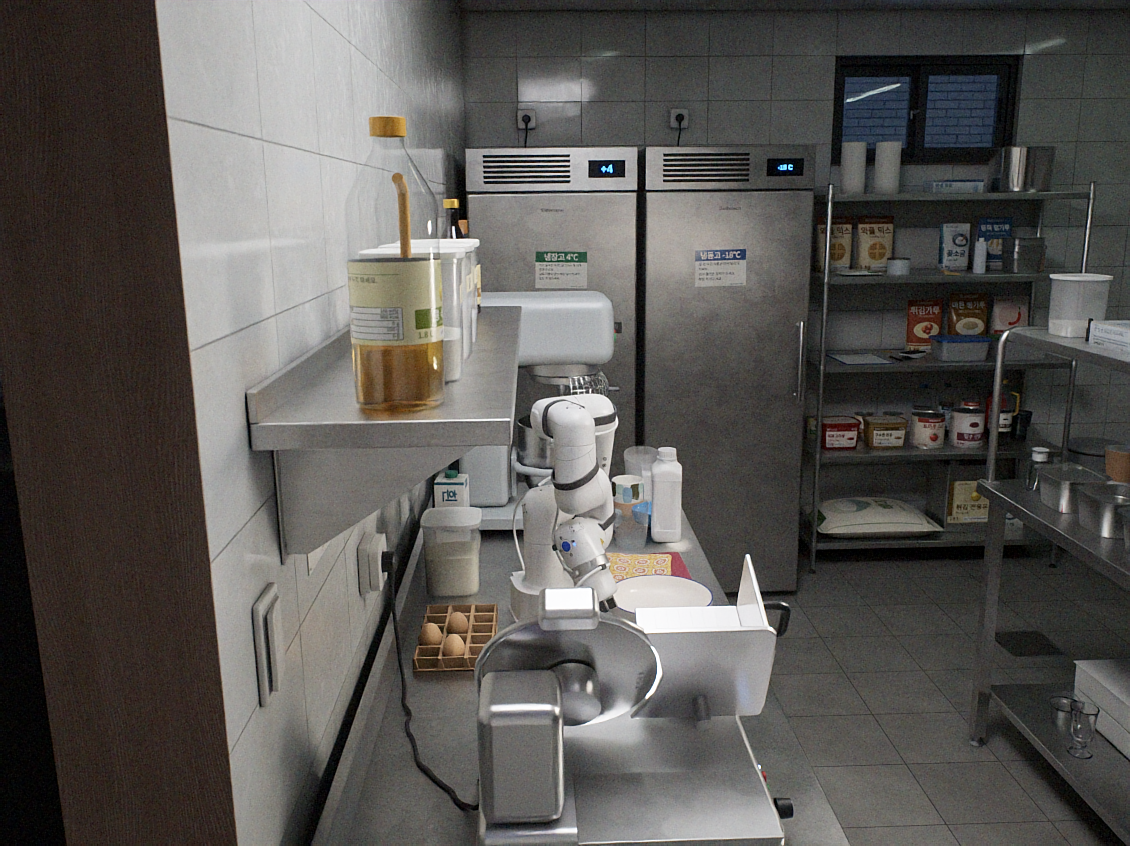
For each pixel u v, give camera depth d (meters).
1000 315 4.623
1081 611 4.092
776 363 4.006
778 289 3.939
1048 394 4.881
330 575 1.405
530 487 2.591
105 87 0.786
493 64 4.434
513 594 1.993
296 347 1.228
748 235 3.886
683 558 2.325
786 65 4.484
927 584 4.398
